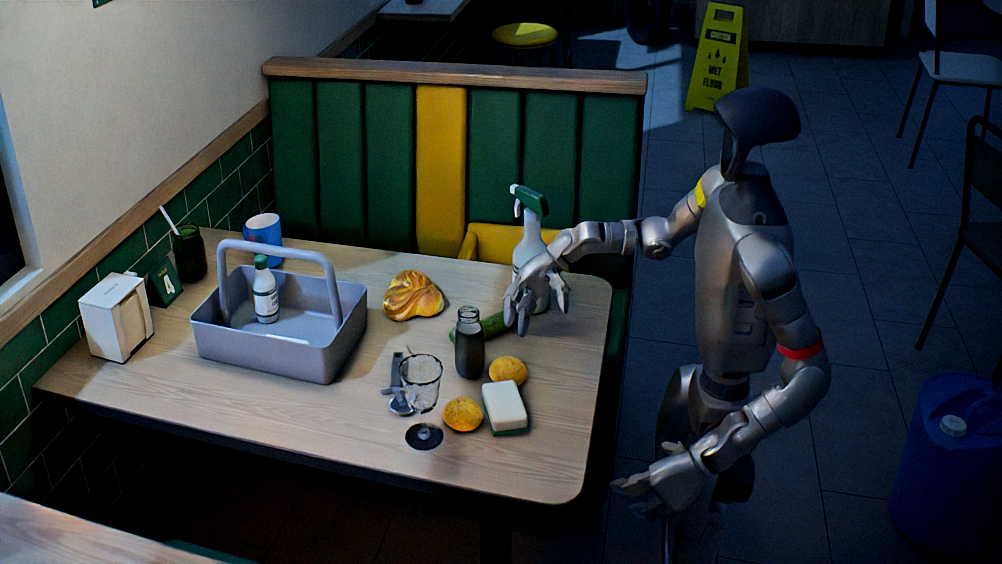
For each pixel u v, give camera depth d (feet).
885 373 8.697
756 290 4.114
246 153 8.403
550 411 5.039
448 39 15.834
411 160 8.253
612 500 7.534
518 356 5.544
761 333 4.512
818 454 7.770
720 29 15.082
